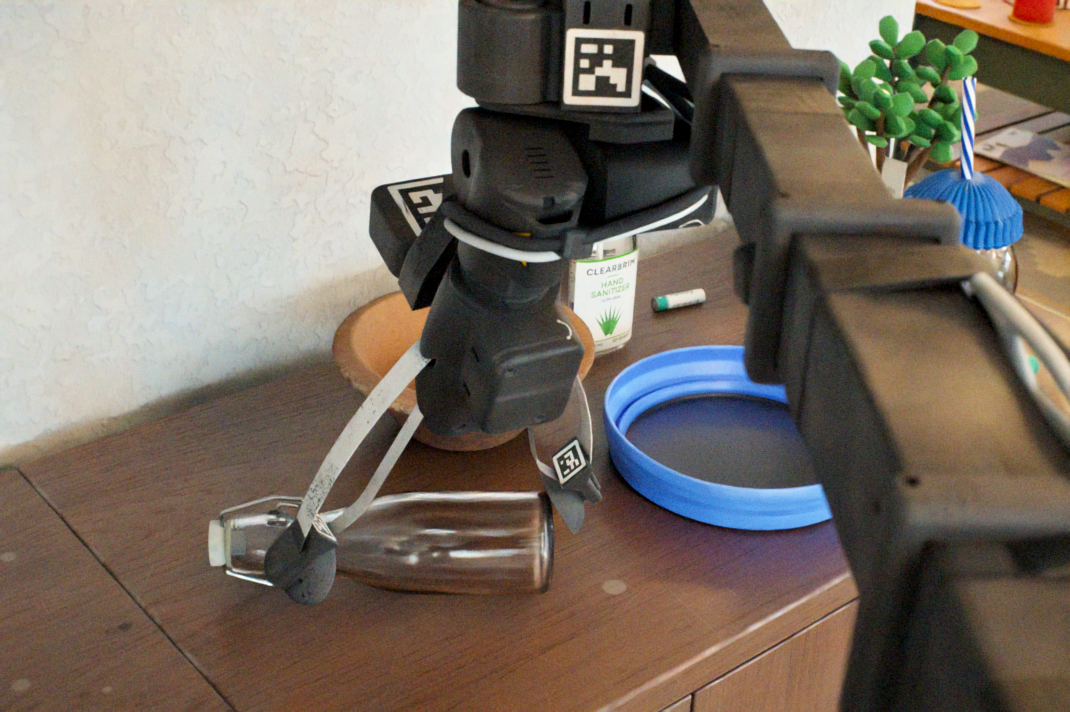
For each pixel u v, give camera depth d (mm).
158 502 902
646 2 576
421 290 681
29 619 800
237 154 986
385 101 1047
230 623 807
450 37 1062
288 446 964
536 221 590
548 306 647
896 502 258
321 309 1084
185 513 894
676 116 634
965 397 307
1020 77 2955
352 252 1082
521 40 587
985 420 299
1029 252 3093
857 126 1080
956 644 240
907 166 1119
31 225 909
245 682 766
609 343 1081
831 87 498
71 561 847
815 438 347
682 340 1117
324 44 996
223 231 1003
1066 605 244
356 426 703
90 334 967
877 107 1048
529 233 592
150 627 800
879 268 354
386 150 1065
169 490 914
